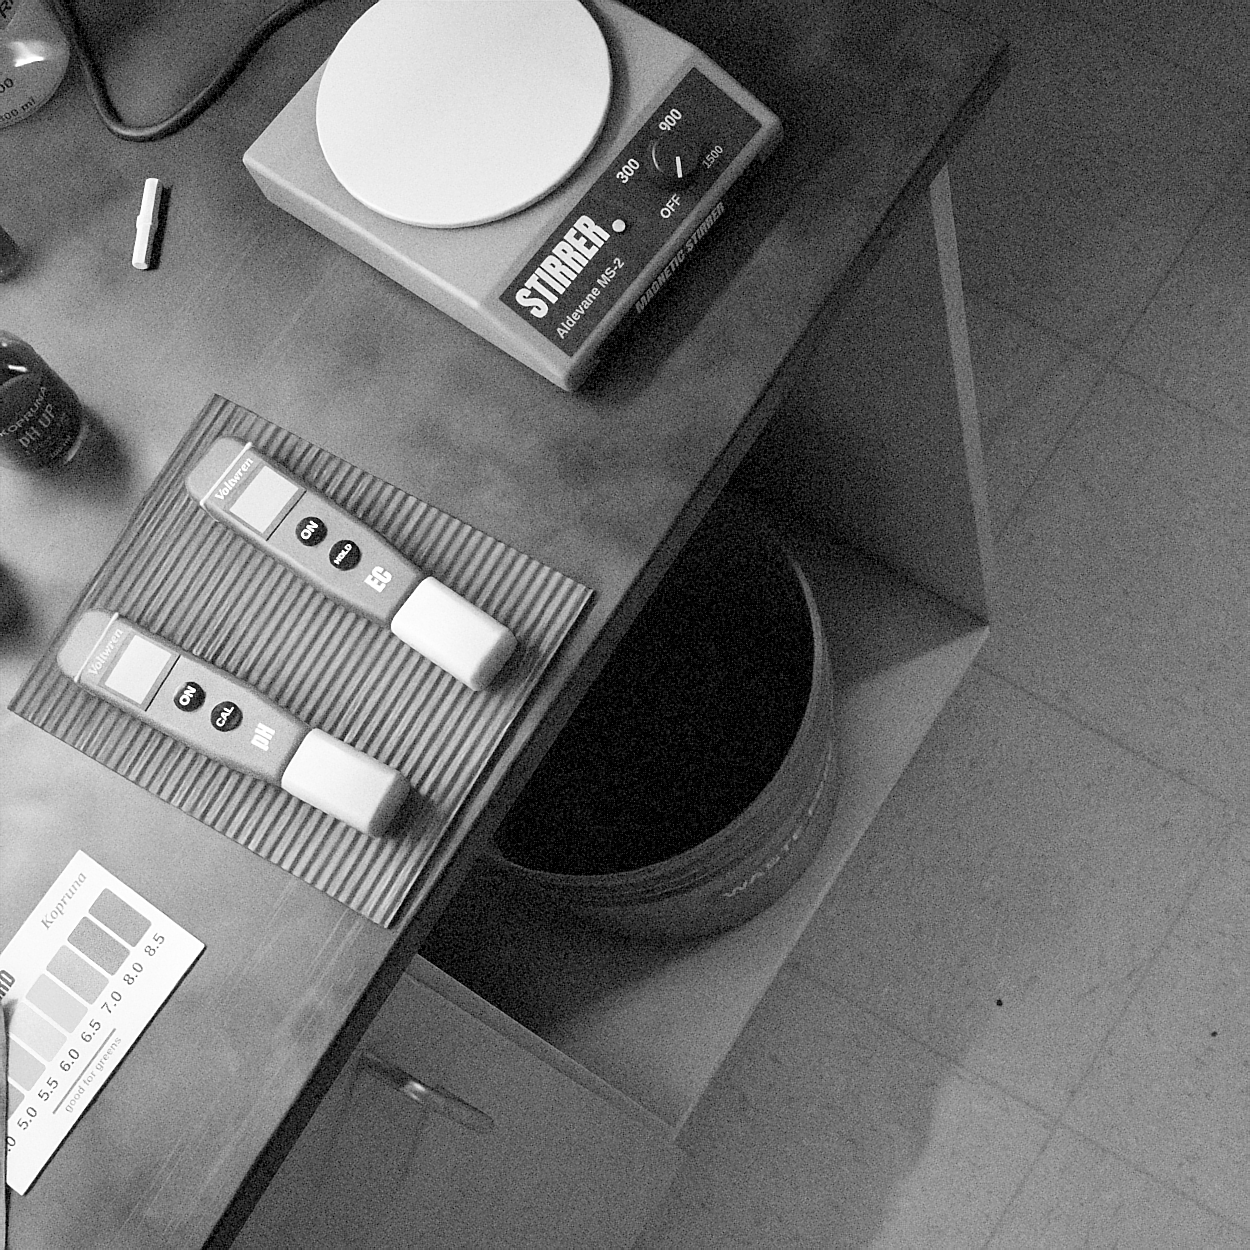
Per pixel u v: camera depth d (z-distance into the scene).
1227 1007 1.811
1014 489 1.916
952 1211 1.770
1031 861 1.838
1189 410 1.935
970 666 1.878
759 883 1.620
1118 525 1.909
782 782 1.471
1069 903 1.830
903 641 1.758
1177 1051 1.802
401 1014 0.994
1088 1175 1.778
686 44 0.951
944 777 1.854
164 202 0.980
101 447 0.951
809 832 1.643
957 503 1.543
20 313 0.966
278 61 0.998
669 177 0.934
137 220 0.968
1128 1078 1.796
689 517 0.954
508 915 1.702
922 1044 1.801
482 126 0.933
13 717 0.921
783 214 0.979
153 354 0.961
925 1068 1.797
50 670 0.923
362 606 0.911
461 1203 1.212
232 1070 0.886
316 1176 0.995
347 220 0.929
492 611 0.930
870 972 1.815
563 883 1.435
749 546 1.564
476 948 1.696
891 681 1.750
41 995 0.890
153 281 0.970
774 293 0.970
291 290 0.969
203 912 0.901
